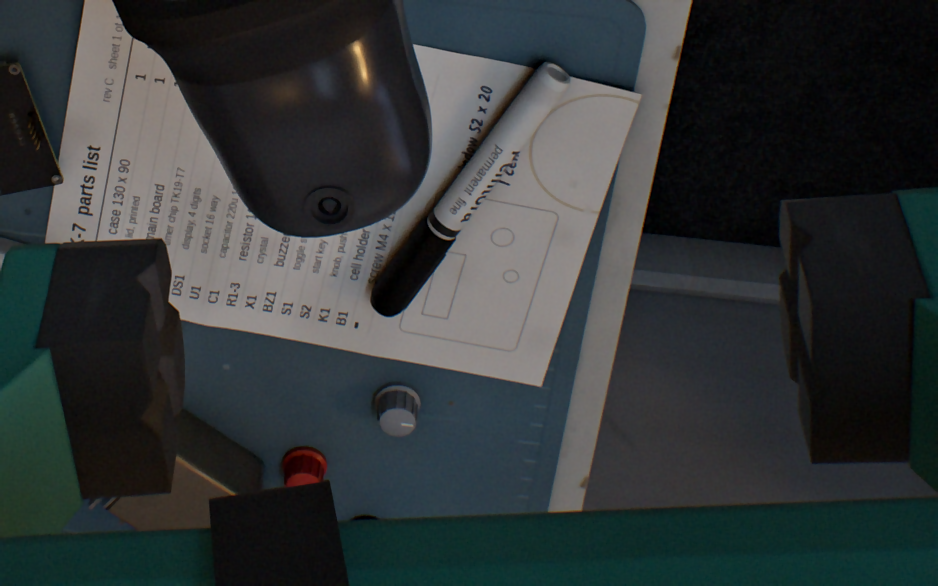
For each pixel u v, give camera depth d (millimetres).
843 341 176
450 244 811
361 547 145
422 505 899
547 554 142
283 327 855
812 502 144
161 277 193
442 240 809
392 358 859
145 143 813
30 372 180
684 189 1877
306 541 144
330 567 140
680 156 1859
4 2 785
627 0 768
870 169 1852
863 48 1791
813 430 181
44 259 193
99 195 827
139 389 184
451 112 796
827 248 180
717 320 1825
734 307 1842
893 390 178
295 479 878
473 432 877
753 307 1844
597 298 839
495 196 814
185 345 864
